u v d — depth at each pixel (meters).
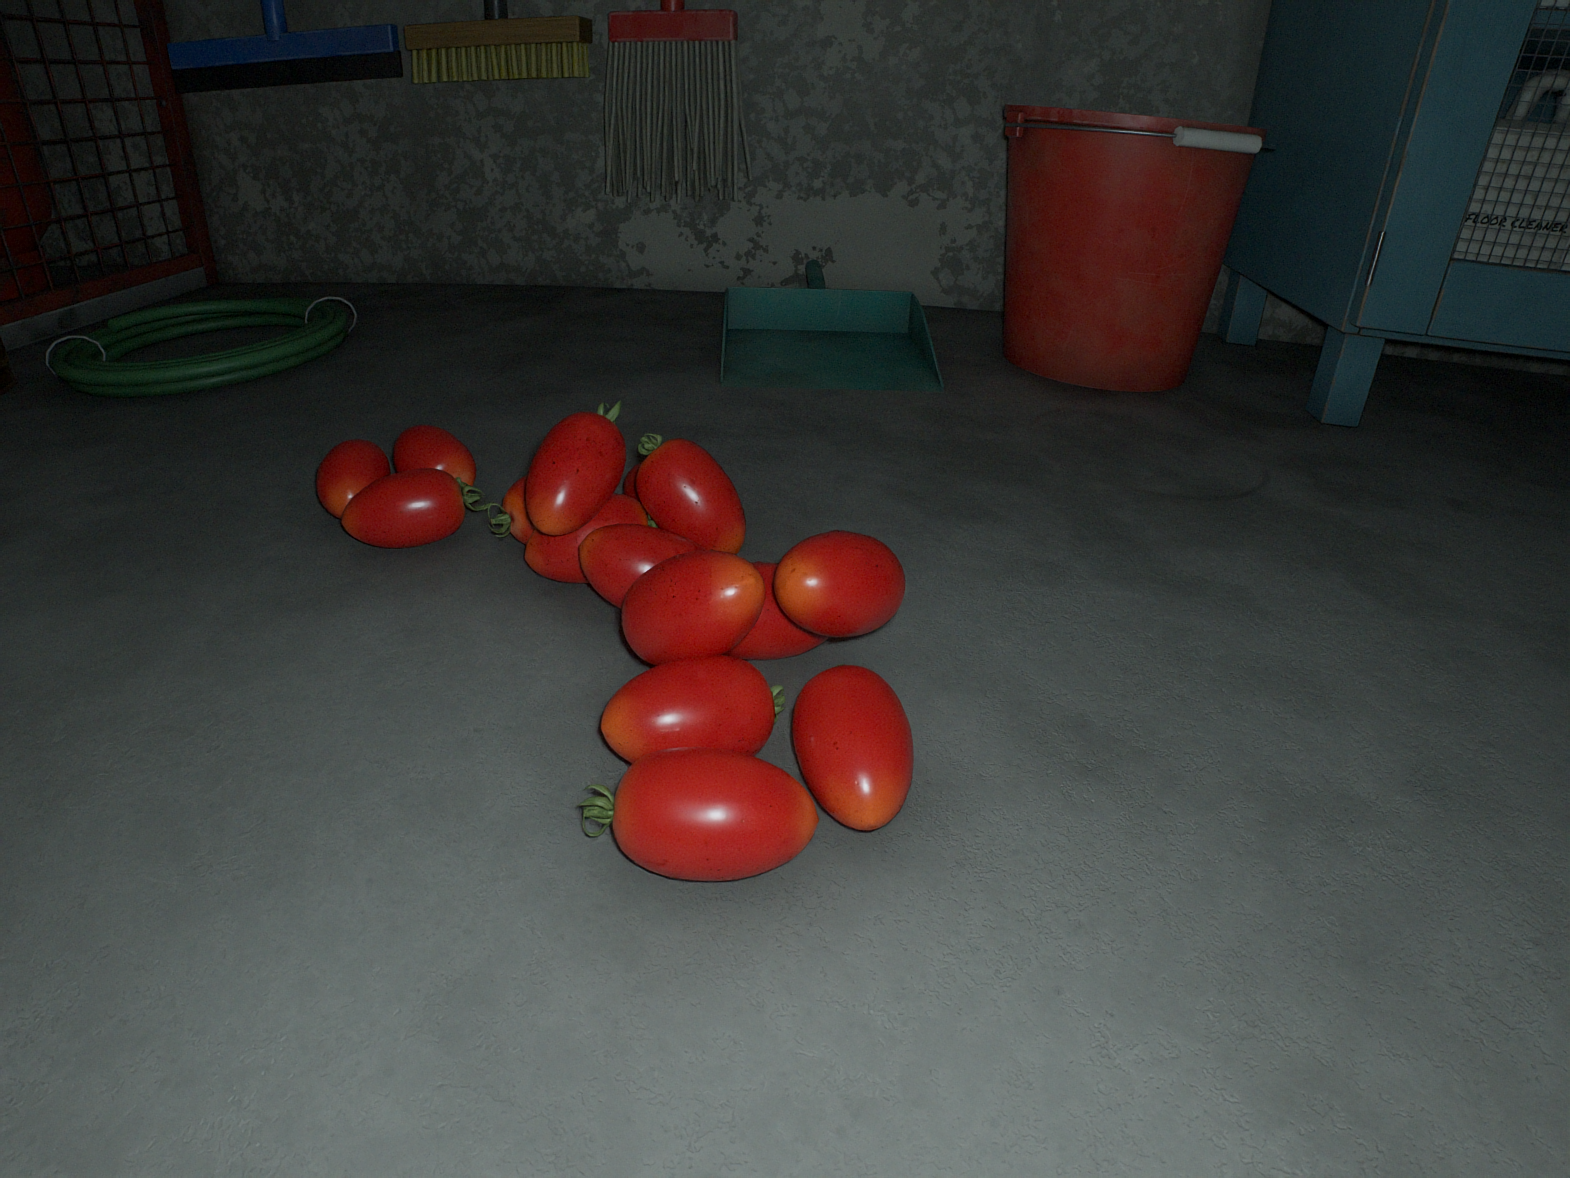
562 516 0.468
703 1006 0.283
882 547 0.412
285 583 0.519
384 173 1.260
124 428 0.762
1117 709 0.430
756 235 1.224
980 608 0.513
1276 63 0.946
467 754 0.391
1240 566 0.566
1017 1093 0.255
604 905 0.320
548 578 0.521
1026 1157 0.237
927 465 0.704
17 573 0.519
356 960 0.291
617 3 1.097
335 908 0.310
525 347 0.994
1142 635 0.490
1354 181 0.762
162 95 1.216
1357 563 0.574
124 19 1.196
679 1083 0.258
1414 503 0.671
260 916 0.304
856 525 0.606
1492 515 0.655
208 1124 0.234
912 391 0.874
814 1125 0.247
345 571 0.534
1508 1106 0.242
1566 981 0.281
